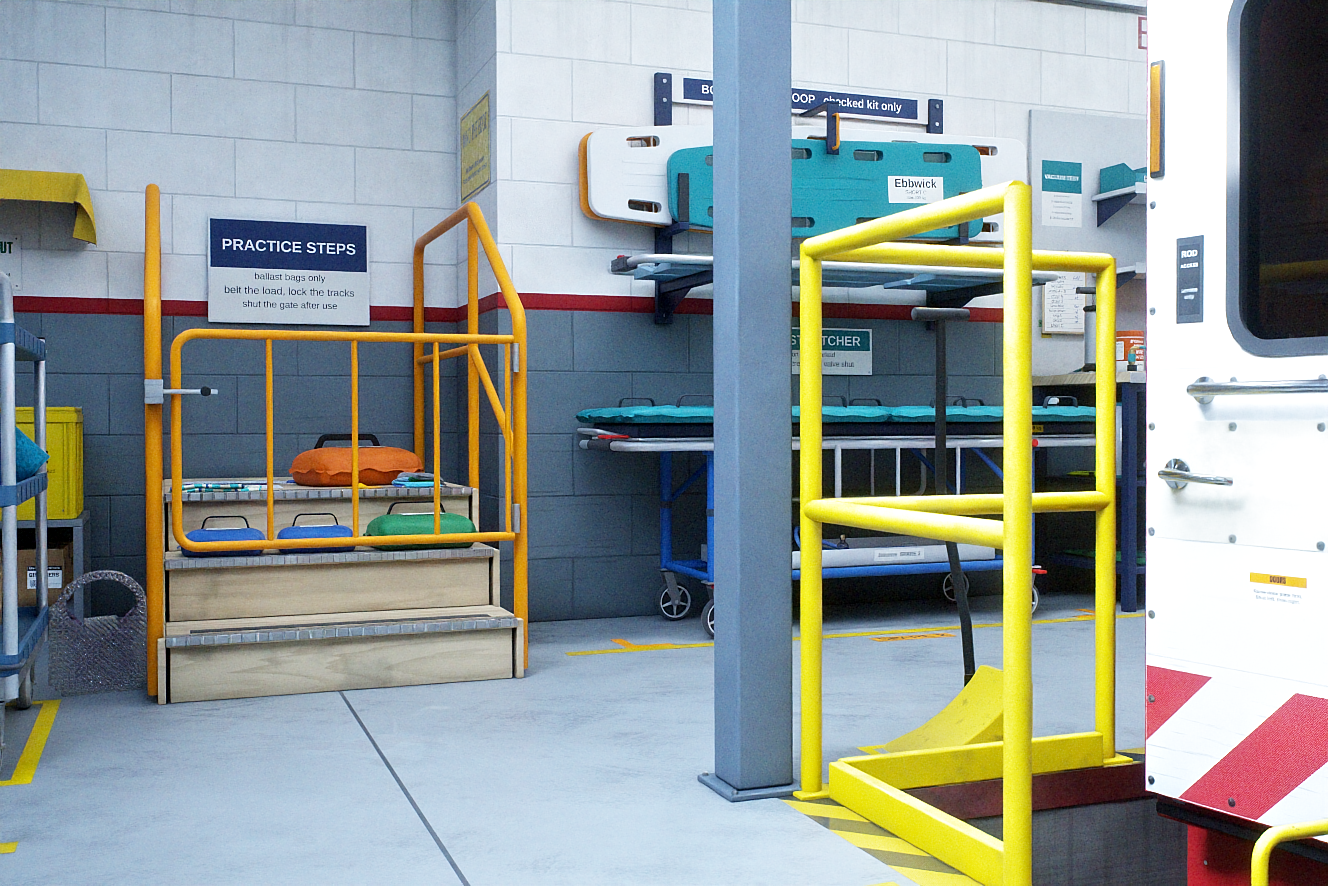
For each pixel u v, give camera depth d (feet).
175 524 11.104
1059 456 18.193
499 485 15.408
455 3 17.435
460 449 17.384
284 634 11.394
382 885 6.758
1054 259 8.914
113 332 16.032
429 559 12.764
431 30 17.346
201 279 16.380
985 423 15.409
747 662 8.315
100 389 15.989
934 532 6.916
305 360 16.836
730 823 7.780
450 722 10.413
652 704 11.051
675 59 16.111
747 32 8.255
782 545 8.390
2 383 8.792
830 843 7.406
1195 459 8.024
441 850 7.304
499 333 15.383
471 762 9.190
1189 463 8.061
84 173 15.893
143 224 16.135
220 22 16.417
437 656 11.943
